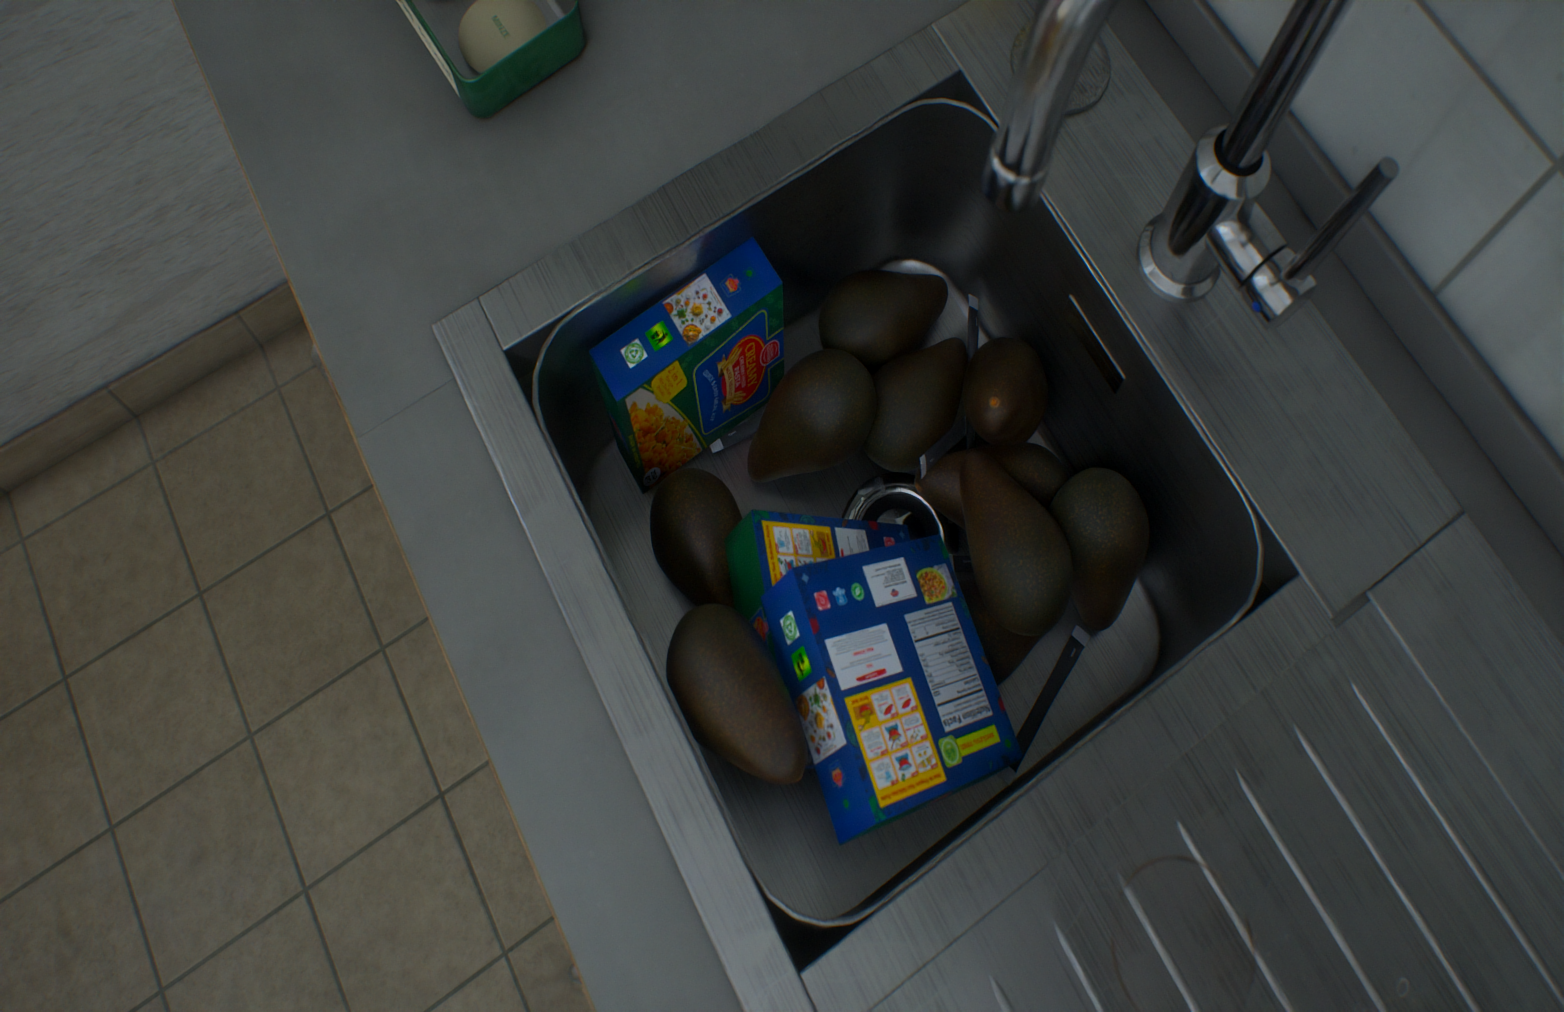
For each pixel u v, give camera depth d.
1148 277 0.667
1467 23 0.550
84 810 1.453
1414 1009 0.547
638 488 0.801
